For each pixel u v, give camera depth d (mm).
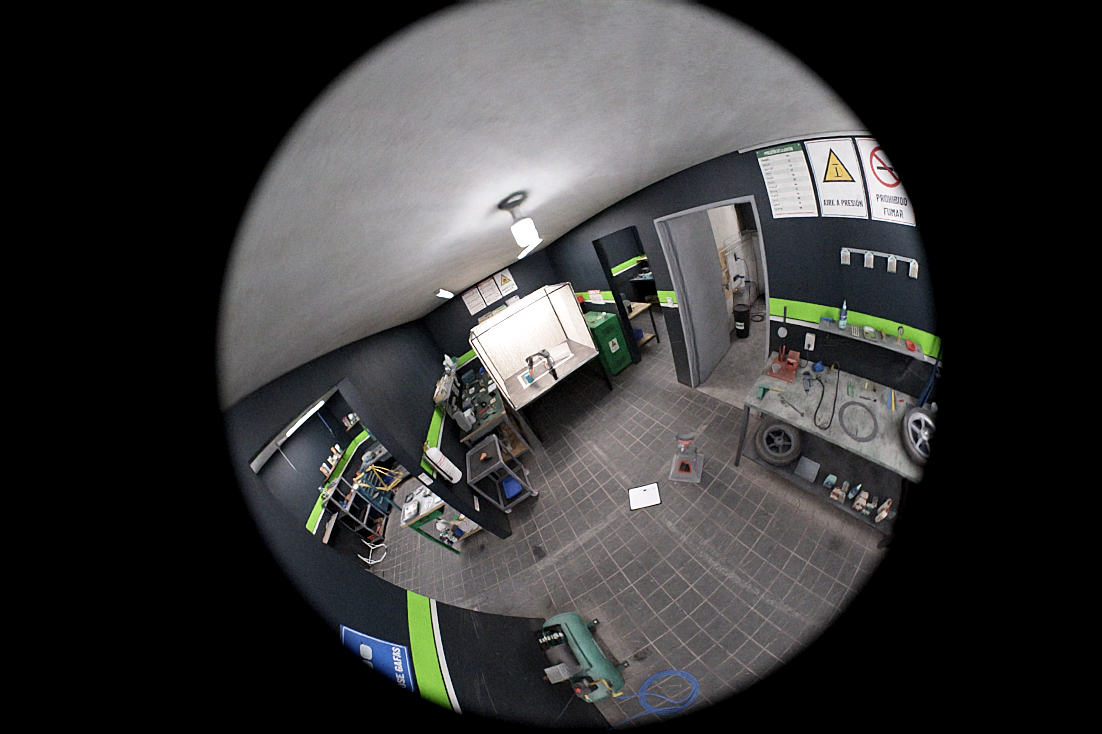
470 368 4102
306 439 1679
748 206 2368
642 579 1107
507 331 3463
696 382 2614
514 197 753
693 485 1620
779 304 1152
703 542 1154
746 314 2671
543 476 2458
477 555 1678
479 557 1652
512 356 3601
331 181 123
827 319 807
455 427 2444
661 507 1592
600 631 811
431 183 353
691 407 2393
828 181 400
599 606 1008
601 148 579
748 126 419
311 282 269
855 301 580
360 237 327
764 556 784
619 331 3445
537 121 315
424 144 217
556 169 652
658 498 1673
